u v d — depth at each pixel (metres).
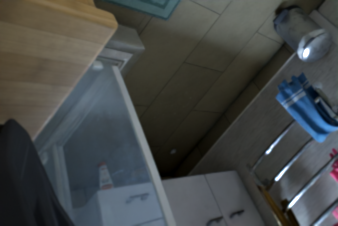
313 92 1.624
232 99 1.981
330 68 1.680
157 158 1.939
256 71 1.921
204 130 2.037
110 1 1.090
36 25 0.177
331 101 1.544
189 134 1.966
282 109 1.792
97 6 1.087
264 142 1.811
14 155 0.139
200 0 1.311
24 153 0.150
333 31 1.710
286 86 1.622
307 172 1.623
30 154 0.154
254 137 1.859
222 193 1.636
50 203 0.152
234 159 1.907
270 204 1.539
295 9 1.654
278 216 1.509
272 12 1.631
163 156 1.963
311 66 1.749
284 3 1.634
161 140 1.836
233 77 1.825
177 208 1.380
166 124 1.761
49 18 0.178
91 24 0.193
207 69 1.641
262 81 1.910
